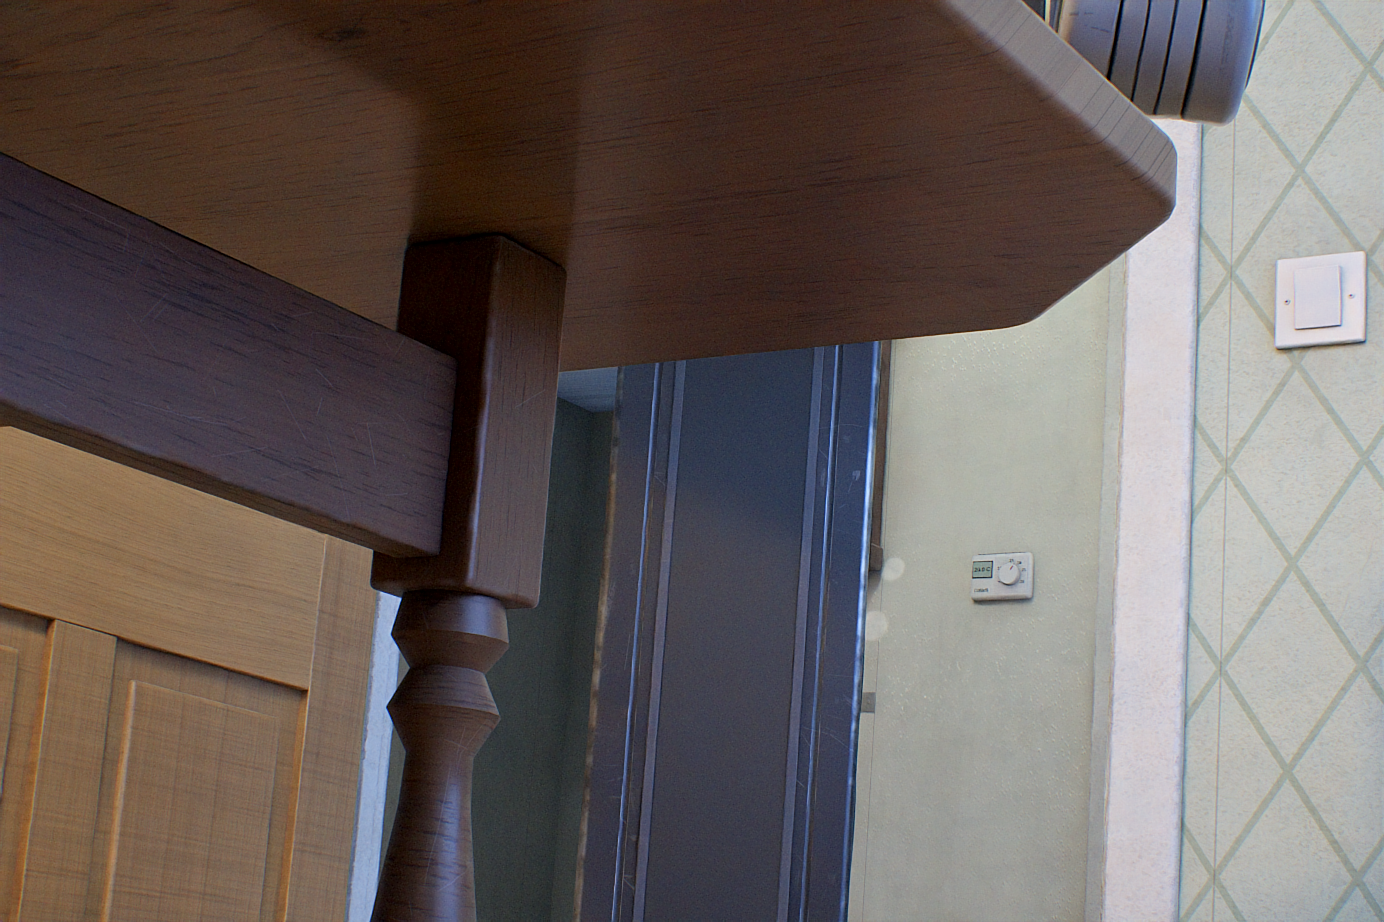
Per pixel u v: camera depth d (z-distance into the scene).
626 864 1.522
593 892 1.519
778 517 1.568
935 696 5.127
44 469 2.469
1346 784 2.303
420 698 0.887
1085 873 4.875
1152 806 2.378
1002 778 5.010
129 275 0.771
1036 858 4.934
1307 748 2.330
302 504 0.832
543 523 0.924
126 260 0.770
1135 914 2.362
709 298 0.971
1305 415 2.406
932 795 5.080
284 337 0.829
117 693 2.560
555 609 7.643
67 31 0.763
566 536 7.714
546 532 7.628
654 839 1.525
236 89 0.799
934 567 5.196
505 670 7.414
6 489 2.423
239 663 2.711
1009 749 5.017
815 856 1.522
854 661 1.548
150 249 0.779
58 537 2.481
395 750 6.967
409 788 0.889
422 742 0.890
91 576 2.519
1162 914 2.348
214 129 0.835
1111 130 0.796
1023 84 0.750
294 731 2.805
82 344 0.752
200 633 2.659
